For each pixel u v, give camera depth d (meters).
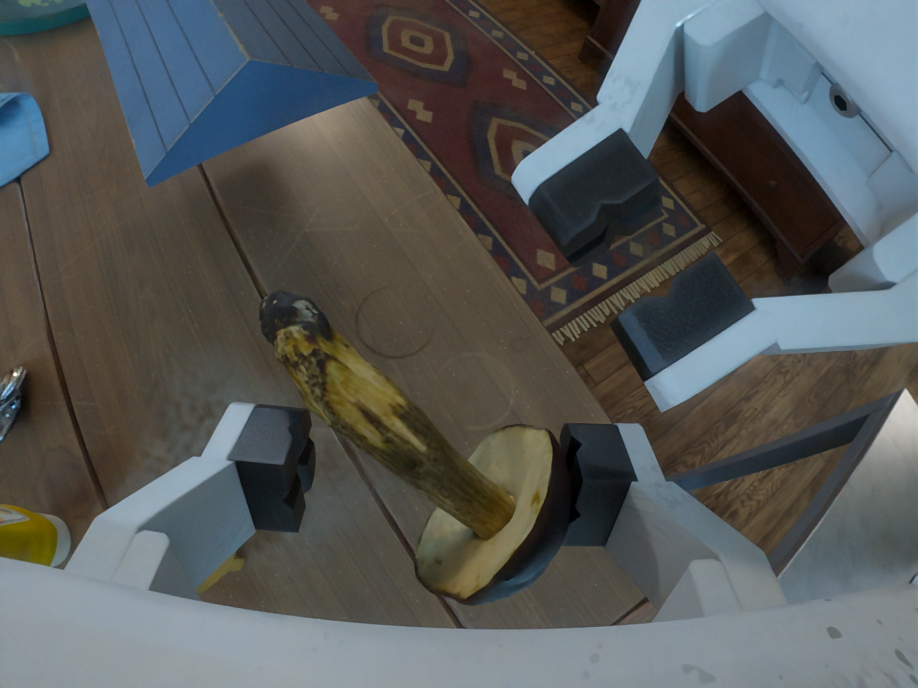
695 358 0.062
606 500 0.082
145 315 0.389
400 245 0.446
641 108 0.066
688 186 1.575
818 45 0.051
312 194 0.455
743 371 1.337
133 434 0.352
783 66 0.067
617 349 1.304
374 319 0.417
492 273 0.448
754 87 0.077
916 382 1.439
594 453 0.084
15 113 0.447
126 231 0.415
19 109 0.448
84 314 0.380
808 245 1.343
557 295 1.334
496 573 0.071
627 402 1.252
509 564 0.070
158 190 0.436
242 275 0.415
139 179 0.438
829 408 1.337
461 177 1.440
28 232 0.403
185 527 0.069
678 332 0.063
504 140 1.521
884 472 0.451
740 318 0.060
